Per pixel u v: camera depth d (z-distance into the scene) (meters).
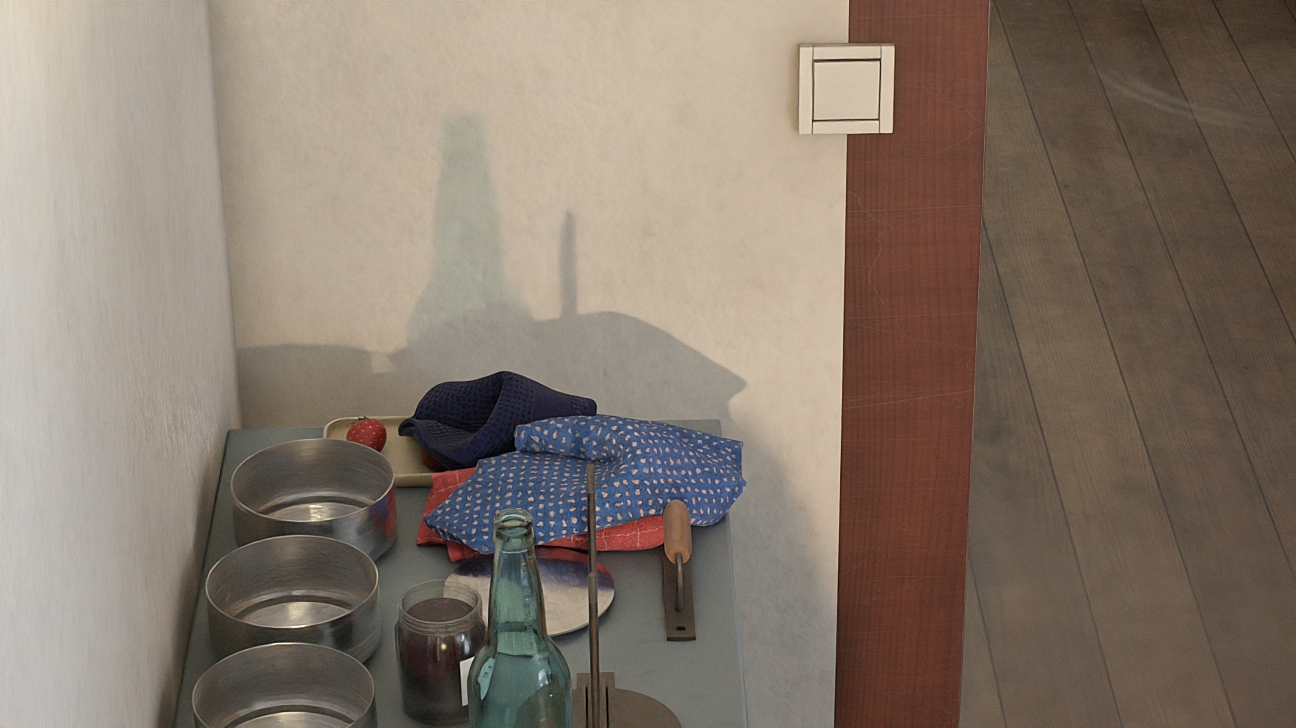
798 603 2.825
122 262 2.041
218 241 2.572
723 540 2.439
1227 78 5.408
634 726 2.208
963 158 2.614
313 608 2.355
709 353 2.700
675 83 2.577
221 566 2.312
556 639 2.316
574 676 2.271
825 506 2.776
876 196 2.629
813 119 2.592
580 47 2.560
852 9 2.547
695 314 2.681
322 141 2.595
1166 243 4.817
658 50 2.563
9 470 1.626
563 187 2.621
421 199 2.623
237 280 2.655
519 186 2.619
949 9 2.549
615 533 2.411
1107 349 4.505
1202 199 4.960
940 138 2.605
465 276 2.659
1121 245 4.812
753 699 2.874
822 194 2.629
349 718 2.211
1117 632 3.836
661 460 2.429
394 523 2.423
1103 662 3.776
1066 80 5.401
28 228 1.697
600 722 2.213
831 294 2.675
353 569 2.336
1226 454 4.226
